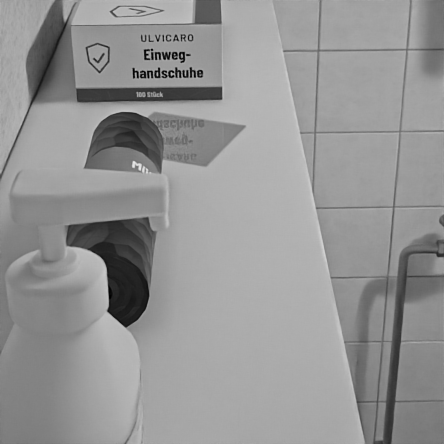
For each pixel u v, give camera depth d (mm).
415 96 1738
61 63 906
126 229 527
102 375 324
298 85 1724
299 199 660
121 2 846
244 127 770
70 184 306
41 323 315
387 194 1829
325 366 496
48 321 315
